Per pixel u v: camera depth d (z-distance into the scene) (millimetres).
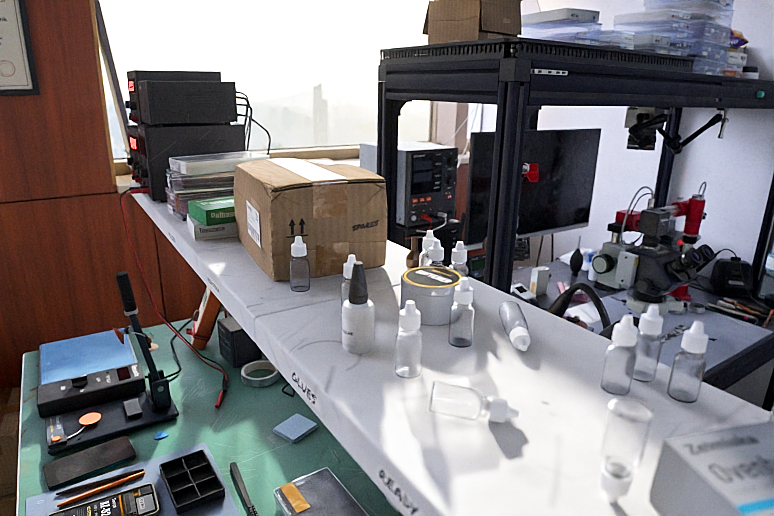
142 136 1116
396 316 591
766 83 1407
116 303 1826
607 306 1627
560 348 523
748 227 1823
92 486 855
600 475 348
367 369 479
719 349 1357
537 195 1734
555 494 332
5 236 1585
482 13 1009
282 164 793
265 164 794
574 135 1755
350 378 464
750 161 1783
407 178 1299
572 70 961
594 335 552
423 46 1084
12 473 1443
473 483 341
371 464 387
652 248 1373
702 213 1613
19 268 1630
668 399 436
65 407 1043
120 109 1694
